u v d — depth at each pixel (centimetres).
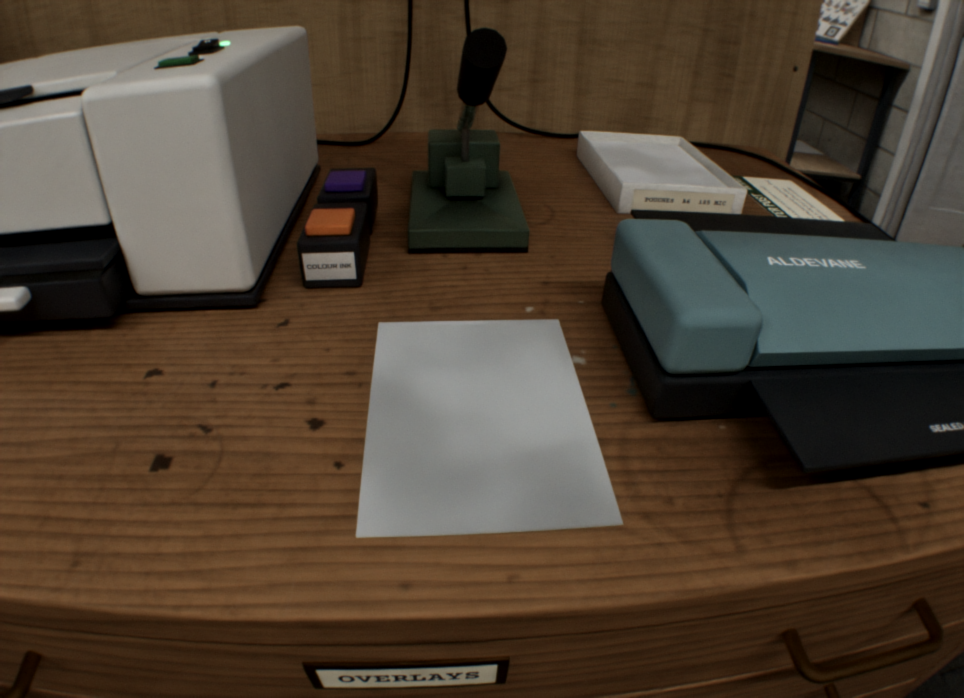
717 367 26.4
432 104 68.4
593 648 26.4
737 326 25.0
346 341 33.5
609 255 43.6
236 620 19.6
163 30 59.1
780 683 34.4
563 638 25.3
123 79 27.5
